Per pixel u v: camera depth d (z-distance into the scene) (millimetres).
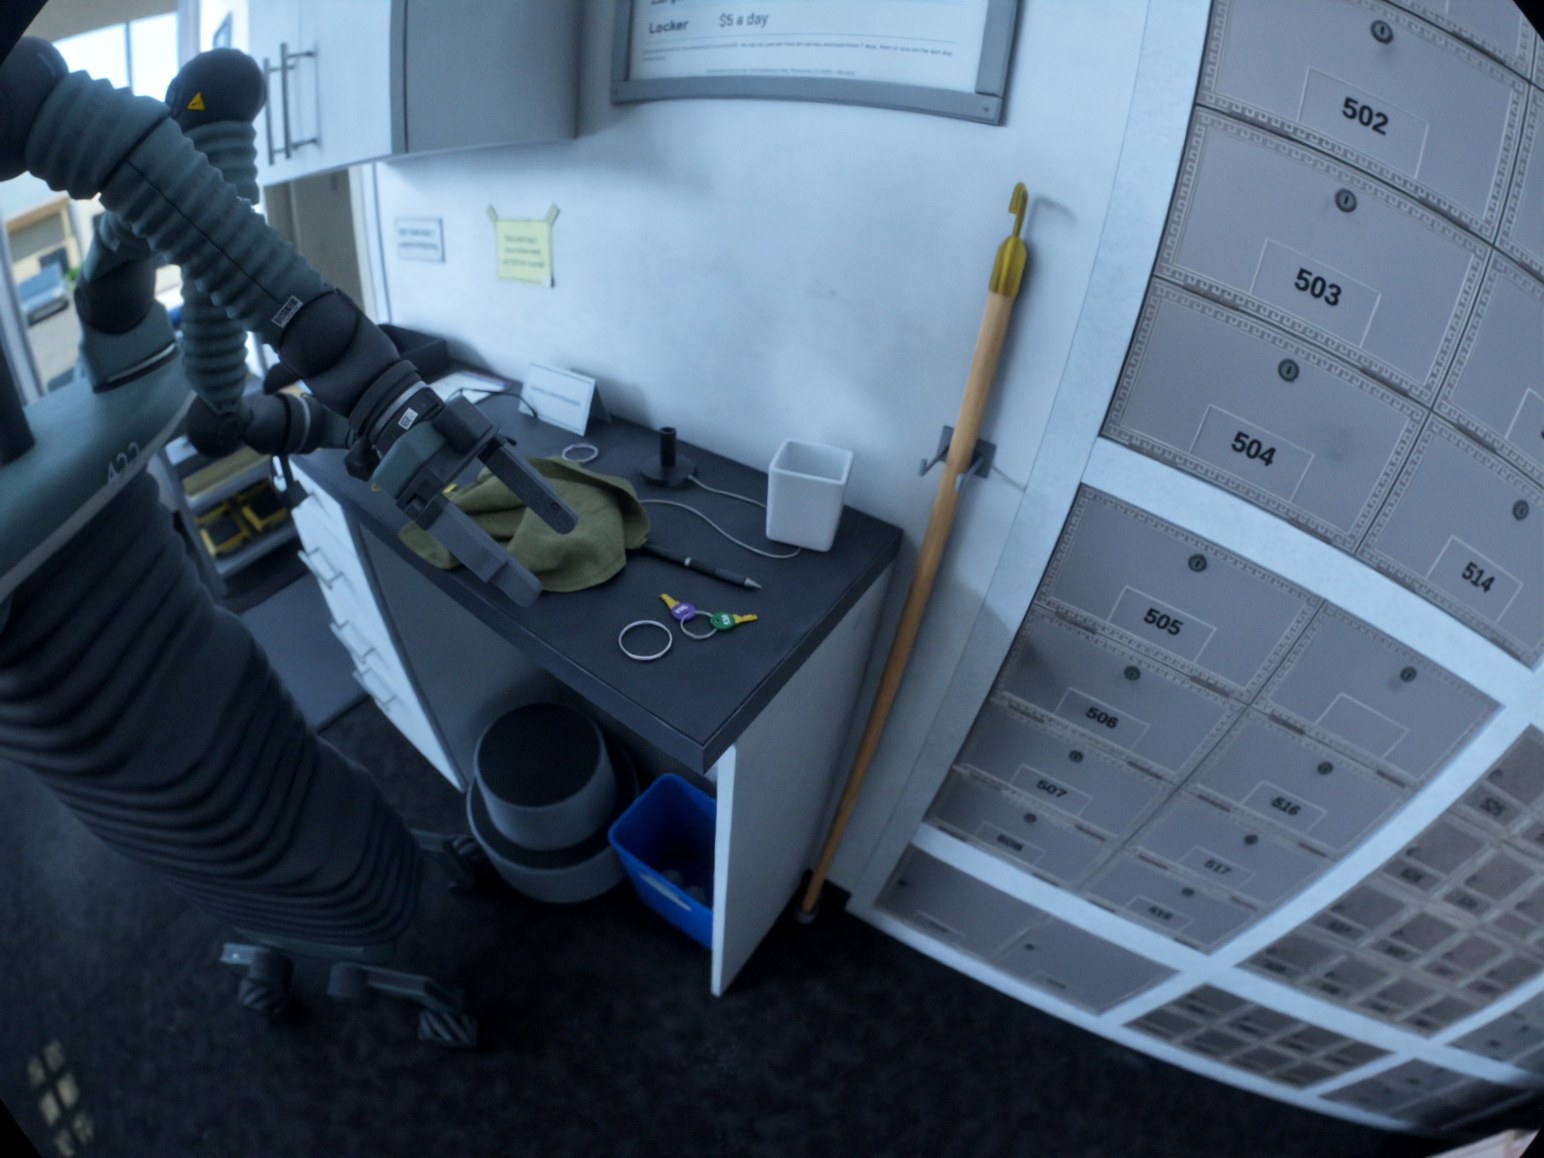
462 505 610
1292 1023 735
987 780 861
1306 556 463
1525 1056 386
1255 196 351
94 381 392
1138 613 609
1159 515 539
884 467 691
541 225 769
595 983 1107
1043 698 736
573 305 819
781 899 1187
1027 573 657
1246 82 301
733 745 522
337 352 366
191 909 963
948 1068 1016
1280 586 498
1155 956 840
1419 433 352
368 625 1048
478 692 1239
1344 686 492
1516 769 367
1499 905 410
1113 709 683
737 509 715
